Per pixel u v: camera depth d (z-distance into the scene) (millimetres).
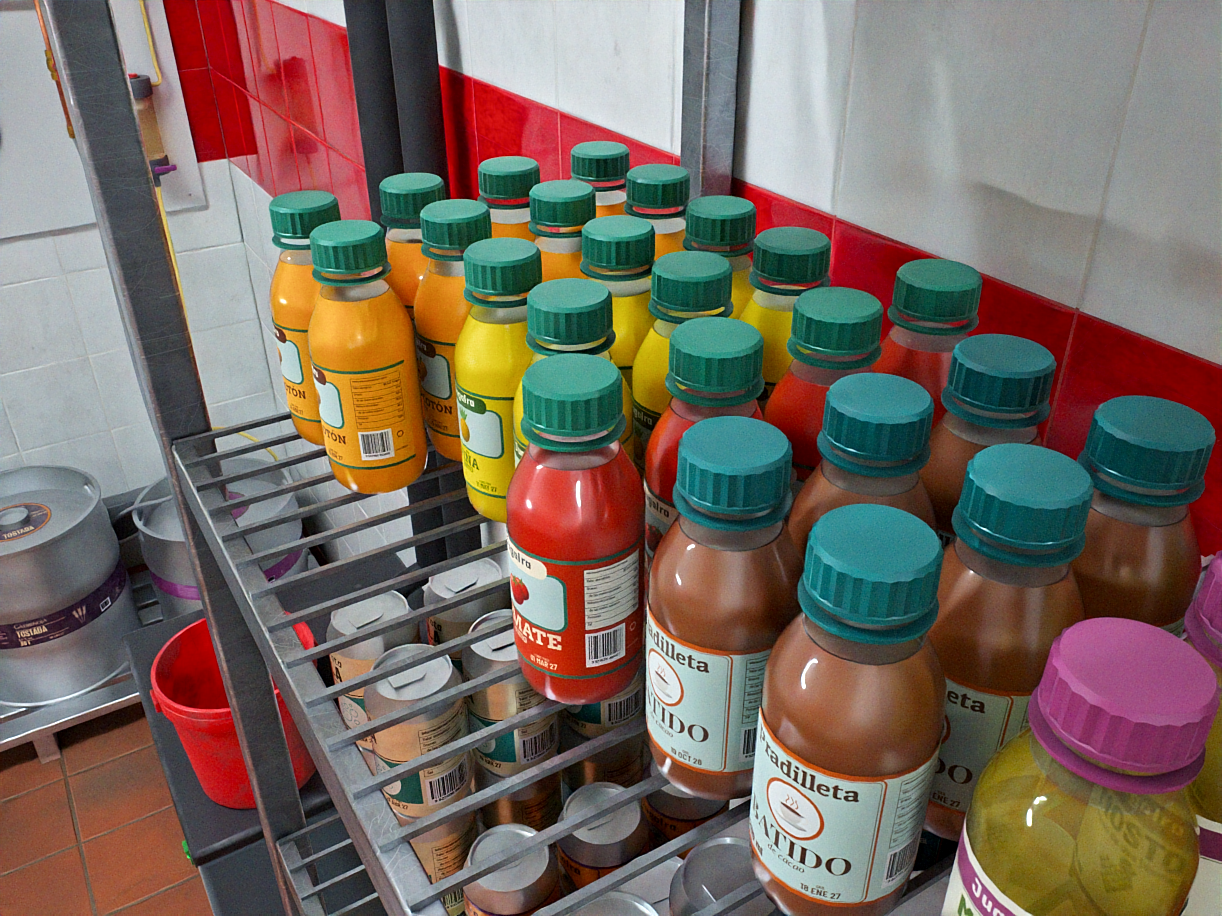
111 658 2315
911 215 671
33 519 2224
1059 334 600
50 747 2240
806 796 327
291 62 1757
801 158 745
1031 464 338
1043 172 579
